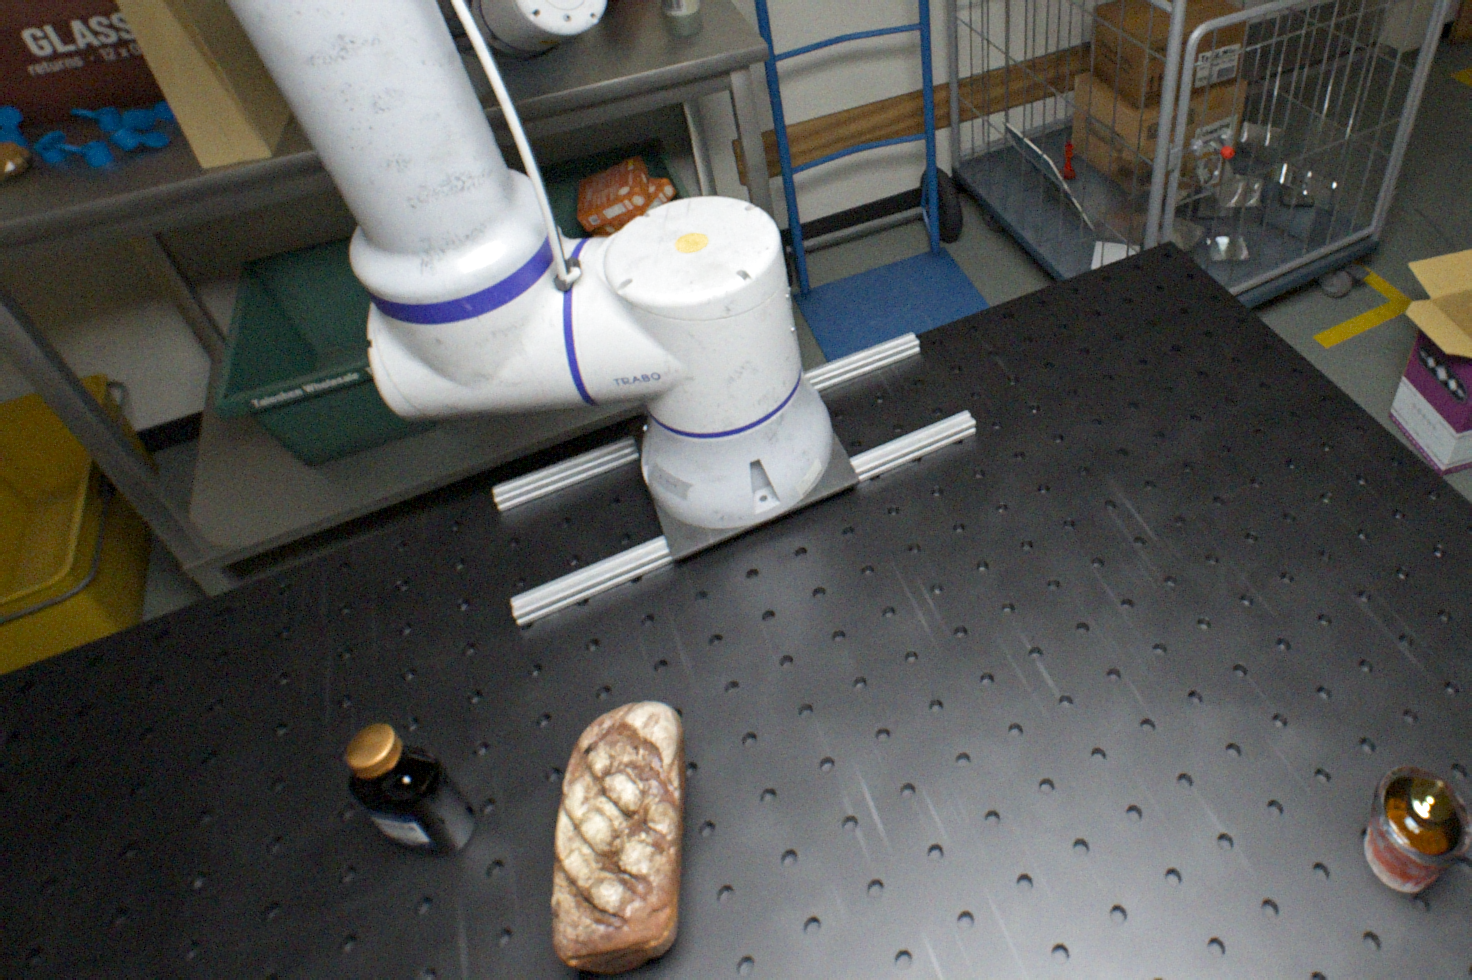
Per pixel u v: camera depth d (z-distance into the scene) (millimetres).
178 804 792
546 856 758
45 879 750
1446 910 722
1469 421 1819
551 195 2002
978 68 2521
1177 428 1100
